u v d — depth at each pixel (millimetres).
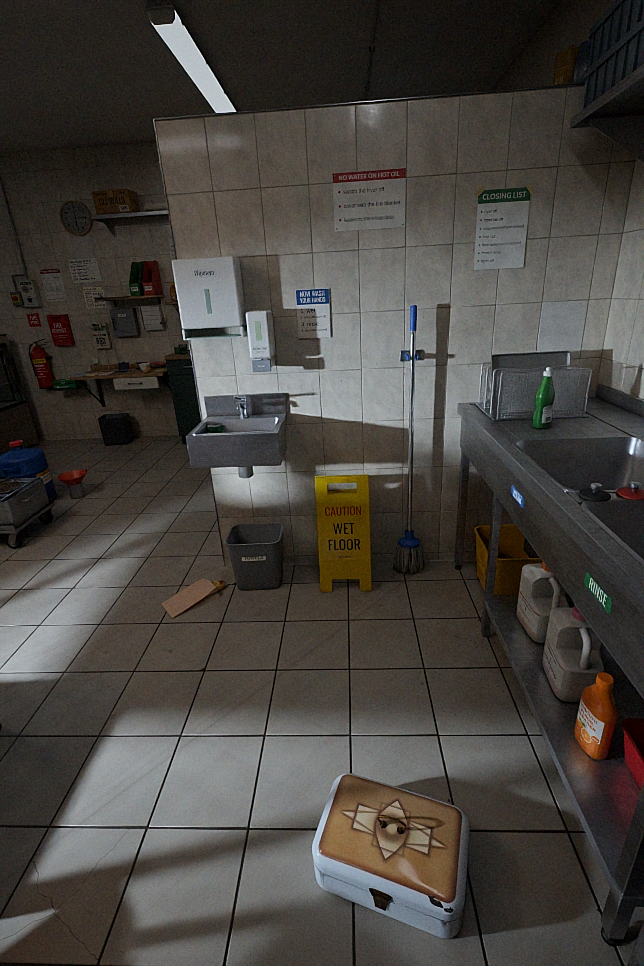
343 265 2009
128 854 1287
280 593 2362
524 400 1846
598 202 1880
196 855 1275
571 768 1240
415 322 2001
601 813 1133
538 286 2009
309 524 2504
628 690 1461
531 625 1676
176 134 1850
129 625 2194
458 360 2142
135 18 2330
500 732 1570
